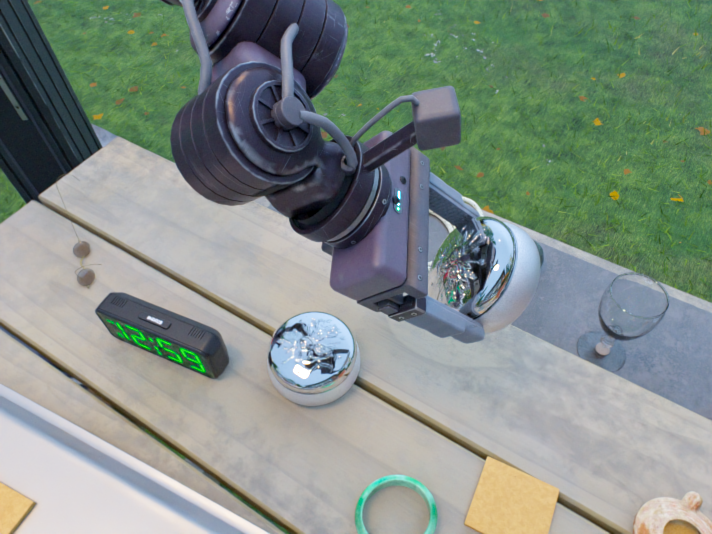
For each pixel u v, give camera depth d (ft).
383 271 1.089
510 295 1.314
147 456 1.693
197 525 1.560
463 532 1.542
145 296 2.051
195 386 1.828
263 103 0.924
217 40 1.011
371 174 1.087
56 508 1.602
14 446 1.715
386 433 1.715
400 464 1.657
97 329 1.971
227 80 0.924
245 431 1.731
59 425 1.675
